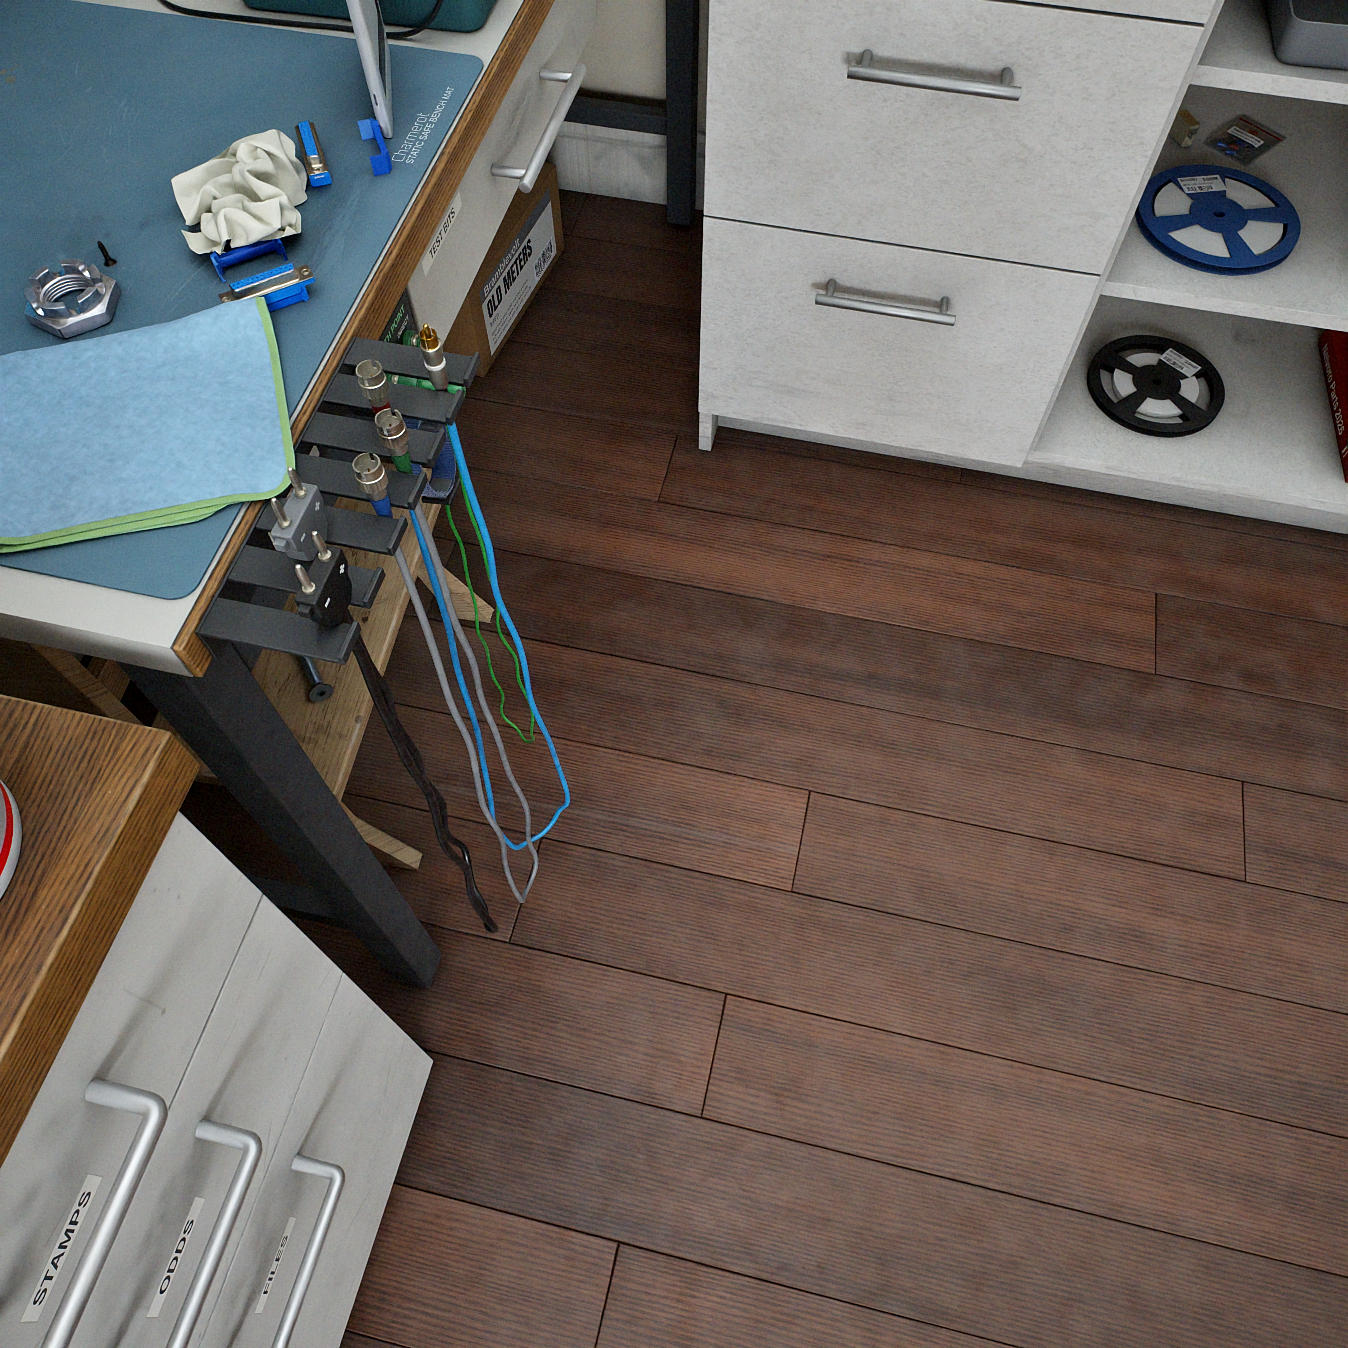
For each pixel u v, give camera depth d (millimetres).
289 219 643
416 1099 1038
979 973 1172
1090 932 1195
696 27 1516
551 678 1357
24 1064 434
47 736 489
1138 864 1235
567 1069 1122
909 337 1269
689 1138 1089
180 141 705
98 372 594
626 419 1576
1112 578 1434
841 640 1386
